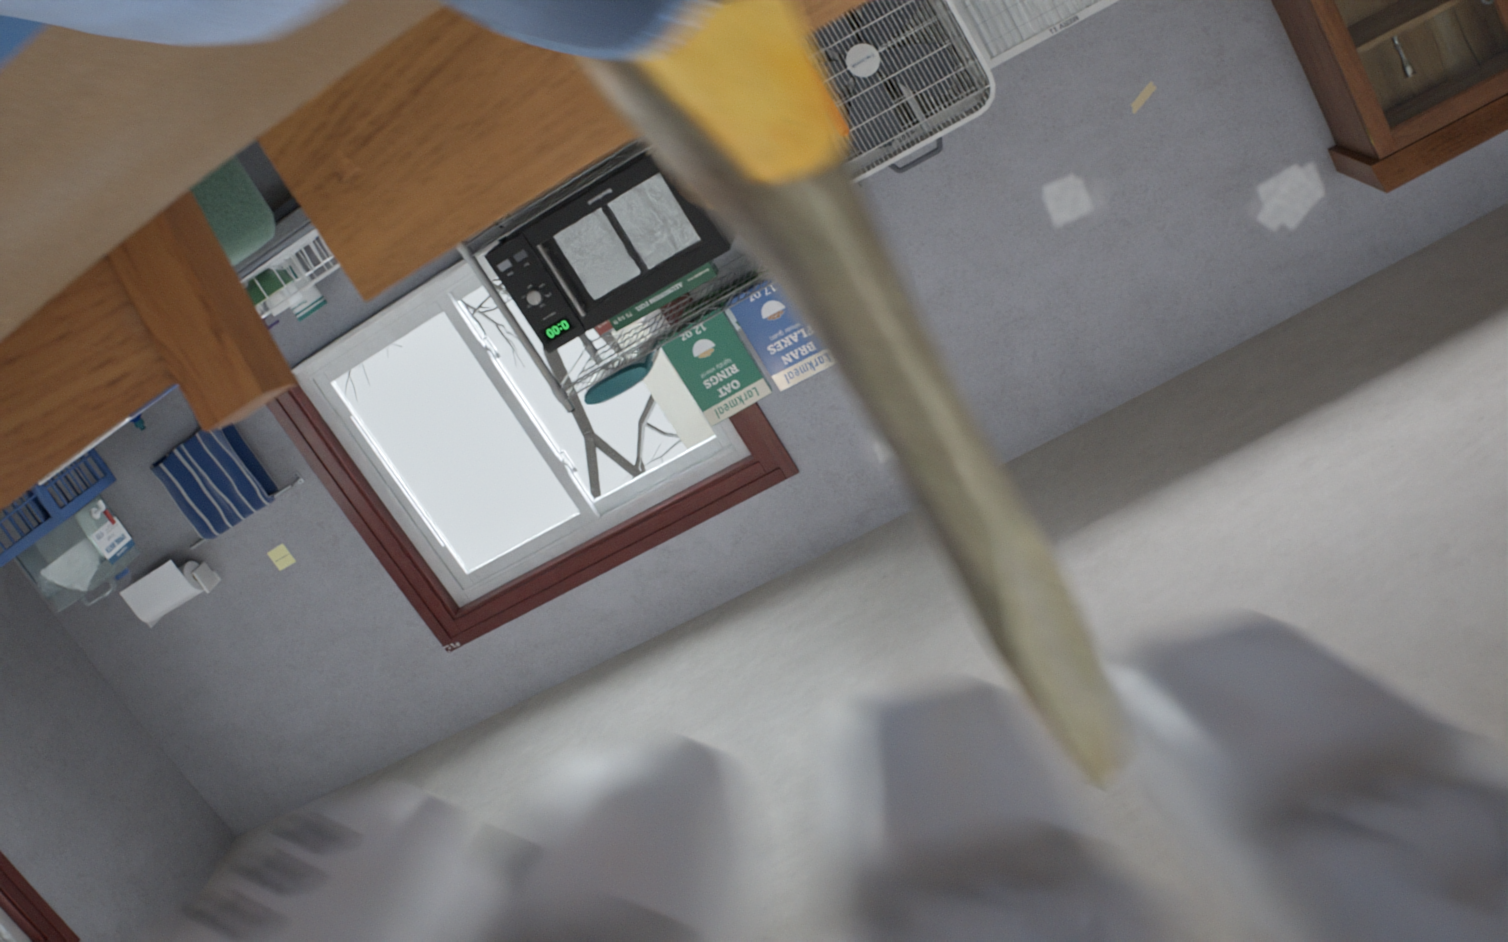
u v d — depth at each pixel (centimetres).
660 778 7.6
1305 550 254.6
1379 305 328.8
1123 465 334.6
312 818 8.2
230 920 6.4
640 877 6.1
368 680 424.9
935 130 313.7
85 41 18.5
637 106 14.1
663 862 6.3
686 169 14.6
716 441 393.1
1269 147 336.4
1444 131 299.3
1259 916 5.3
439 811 8.4
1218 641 7.7
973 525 16.2
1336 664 6.7
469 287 379.2
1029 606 16.8
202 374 49.7
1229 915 183.6
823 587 372.8
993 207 349.4
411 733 432.1
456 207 47.9
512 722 411.5
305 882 6.9
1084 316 359.5
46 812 380.1
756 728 320.3
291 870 7.1
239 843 450.2
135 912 394.0
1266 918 5.1
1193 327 358.2
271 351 51.7
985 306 360.5
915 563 353.2
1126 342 361.5
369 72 46.0
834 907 5.8
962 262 356.1
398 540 403.0
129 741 431.3
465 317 380.9
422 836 7.9
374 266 50.8
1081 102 336.3
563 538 404.6
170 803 435.2
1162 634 258.8
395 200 48.7
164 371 51.2
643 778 7.7
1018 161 343.9
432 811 8.3
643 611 406.5
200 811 447.3
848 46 304.6
